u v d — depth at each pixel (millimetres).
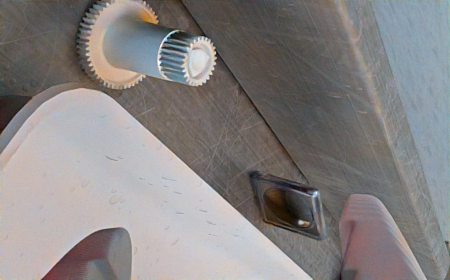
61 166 267
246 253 390
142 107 308
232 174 399
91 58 265
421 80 445
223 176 390
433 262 580
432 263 584
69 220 279
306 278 440
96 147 266
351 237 92
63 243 279
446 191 618
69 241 282
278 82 355
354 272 88
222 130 377
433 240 541
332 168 451
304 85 346
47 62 252
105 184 291
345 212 97
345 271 88
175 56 260
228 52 344
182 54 259
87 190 285
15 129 197
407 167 414
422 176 455
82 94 217
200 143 360
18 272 261
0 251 250
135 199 312
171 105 328
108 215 301
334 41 293
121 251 95
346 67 311
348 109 353
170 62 261
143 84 305
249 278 442
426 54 413
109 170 285
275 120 408
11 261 256
